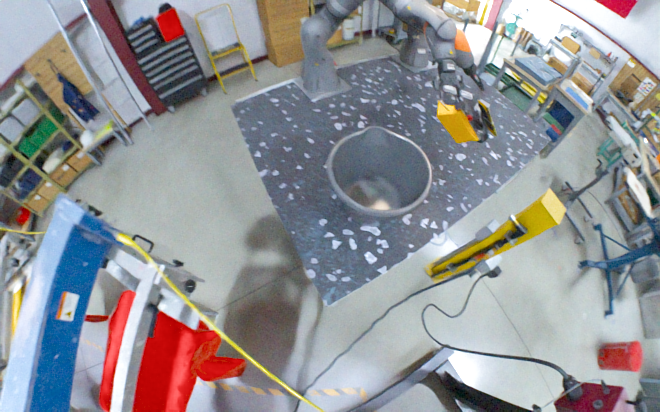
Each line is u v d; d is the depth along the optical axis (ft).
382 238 2.684
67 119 5.405
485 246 2.970
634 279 3.613
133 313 1.031
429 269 4.949
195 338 1.839
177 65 6.670
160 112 8.400
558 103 6.695
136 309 1.046
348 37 10.120
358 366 4.007
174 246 5.345
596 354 2.977
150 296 1.128
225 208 5.887
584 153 7.026
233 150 6.926
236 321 4.476
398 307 4.593
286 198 2.981
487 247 2.935
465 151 3.355
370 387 3.764
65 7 2.343
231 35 8.098
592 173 6.404
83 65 4.130
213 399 3.521
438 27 2.021
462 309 4.424
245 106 4.018
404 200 2.726
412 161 2.475
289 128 3.636
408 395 3.611
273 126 3.678
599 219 5.257
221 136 7.296
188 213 5.835
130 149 7.429
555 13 8.594
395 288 4.804
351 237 2.702
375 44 10.779
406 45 4.439
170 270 1.270
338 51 10.255
